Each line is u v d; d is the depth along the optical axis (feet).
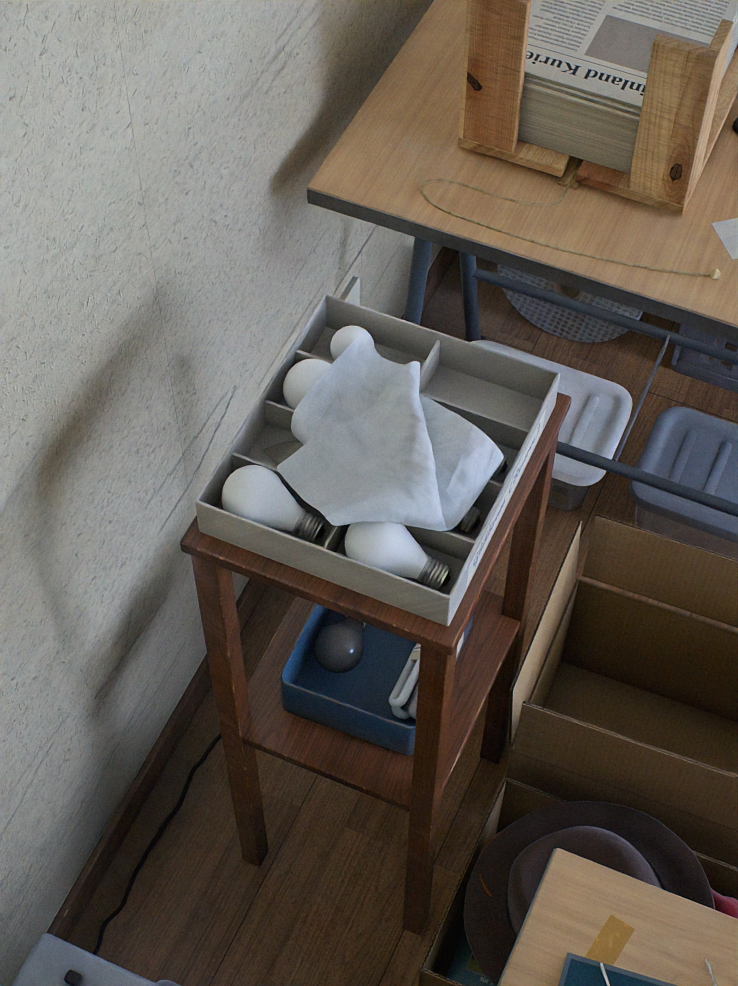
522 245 5.723
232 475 4.696
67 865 6.525
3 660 5.215
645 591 6.795
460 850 6.978
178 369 5.788
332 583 4.693
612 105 5.608
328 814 7.079
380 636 6.090
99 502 5.525
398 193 5.878
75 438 5.149
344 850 6.978
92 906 6.822
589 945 4.217
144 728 6.865
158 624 6.566
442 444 4.688
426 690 4.894
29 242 4.392
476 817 7.070
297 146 6.130
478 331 8.477
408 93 6.209
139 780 6.959
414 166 5.963
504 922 6.071
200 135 5.230
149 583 6.292
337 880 6.897
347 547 4.604
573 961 4.177
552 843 5.840
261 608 7.703
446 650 4.596
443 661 4.699
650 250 5.712
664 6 5.904
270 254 6.277
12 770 5.613
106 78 4.469
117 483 5.620
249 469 4.687
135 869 6.904
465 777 7.184
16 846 5.902
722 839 6.344
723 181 5.926
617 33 5.805
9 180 4.166
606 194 5.879
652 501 7.515
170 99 4.915
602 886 4.315
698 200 5.864
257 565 4.729
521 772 6.564
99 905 6.825
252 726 5.877
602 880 4.325
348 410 4.870
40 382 4.767
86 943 6.724
